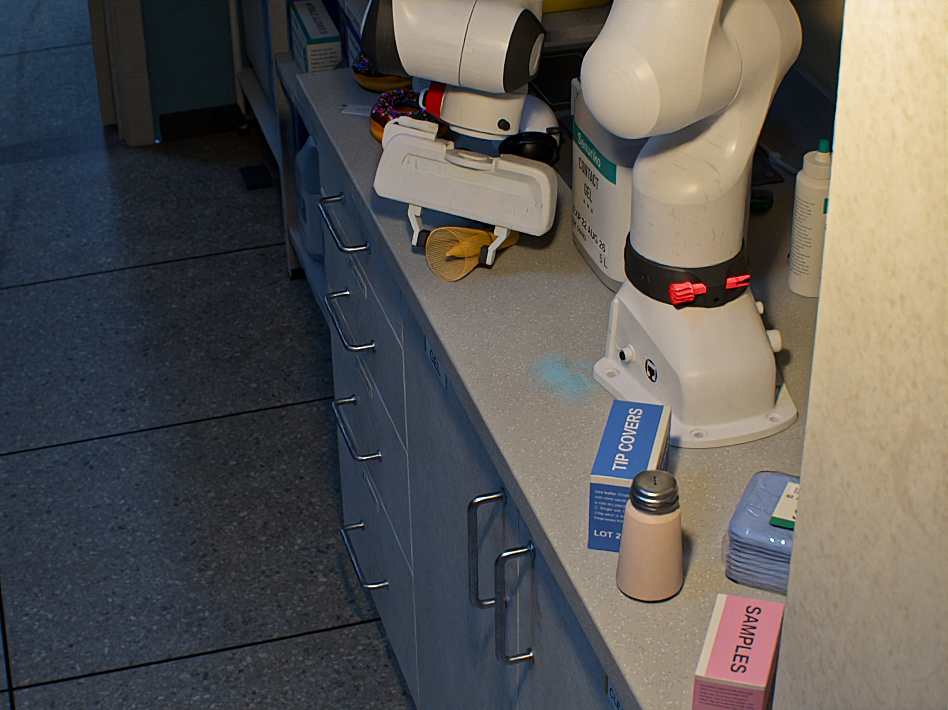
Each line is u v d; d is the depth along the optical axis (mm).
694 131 1614
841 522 1070
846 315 1016
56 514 3035
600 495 1461
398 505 2329
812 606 1135
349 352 2504
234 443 3216
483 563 1889
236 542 2961
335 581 2867
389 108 2195
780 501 1445
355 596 2833
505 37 1700
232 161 4260
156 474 3135
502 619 1702
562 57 2426
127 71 4237
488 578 1878
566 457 1612
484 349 1777
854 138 967
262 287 3716
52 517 3028
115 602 2827
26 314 3641
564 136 2203
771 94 1587
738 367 1619
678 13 1476
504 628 1711
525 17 1716
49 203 4090
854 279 998
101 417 3298
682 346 1624
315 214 3469
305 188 3451
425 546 2194
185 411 3311
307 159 3432
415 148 1866
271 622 2780
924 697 992
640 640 1391
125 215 4024
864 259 981
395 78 2322
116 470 3148
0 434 3254
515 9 1718
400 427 2222
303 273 3748
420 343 2016
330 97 2340
